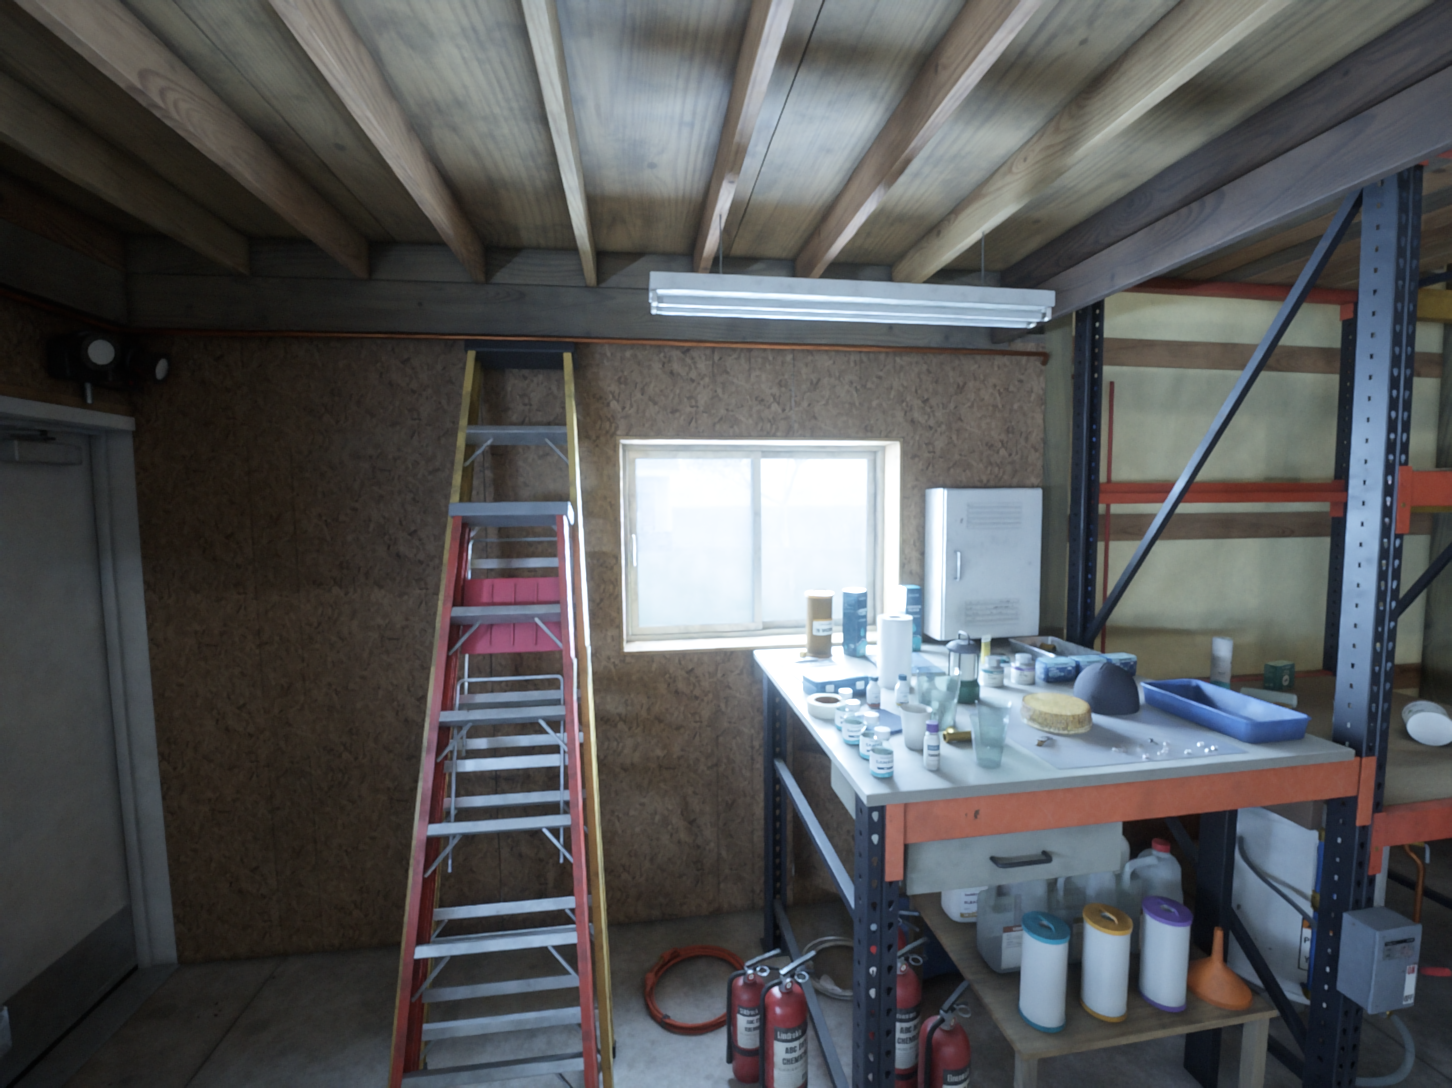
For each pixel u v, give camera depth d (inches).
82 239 76.38
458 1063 75.85
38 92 53.77
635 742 99.72
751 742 102.57
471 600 77.63
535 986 68.53
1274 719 64.26
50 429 76.58
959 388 103.54
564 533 77.22
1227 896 69.04
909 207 79.03
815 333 97.75
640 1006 84.70
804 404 99.87
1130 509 116.58
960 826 53.02
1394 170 47.22
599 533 96.57
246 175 59.33
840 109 58.87
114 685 87.49
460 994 67.36
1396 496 57.27
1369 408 57.89
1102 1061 75.09
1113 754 58.25
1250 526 120.60
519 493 94.40
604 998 69.99
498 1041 79.07
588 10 46.45
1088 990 63.06
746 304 68.64
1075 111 56.88
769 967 74.83
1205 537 119.25
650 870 101.59
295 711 91.81
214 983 88.36
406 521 92.26
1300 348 119.49
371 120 51.07
